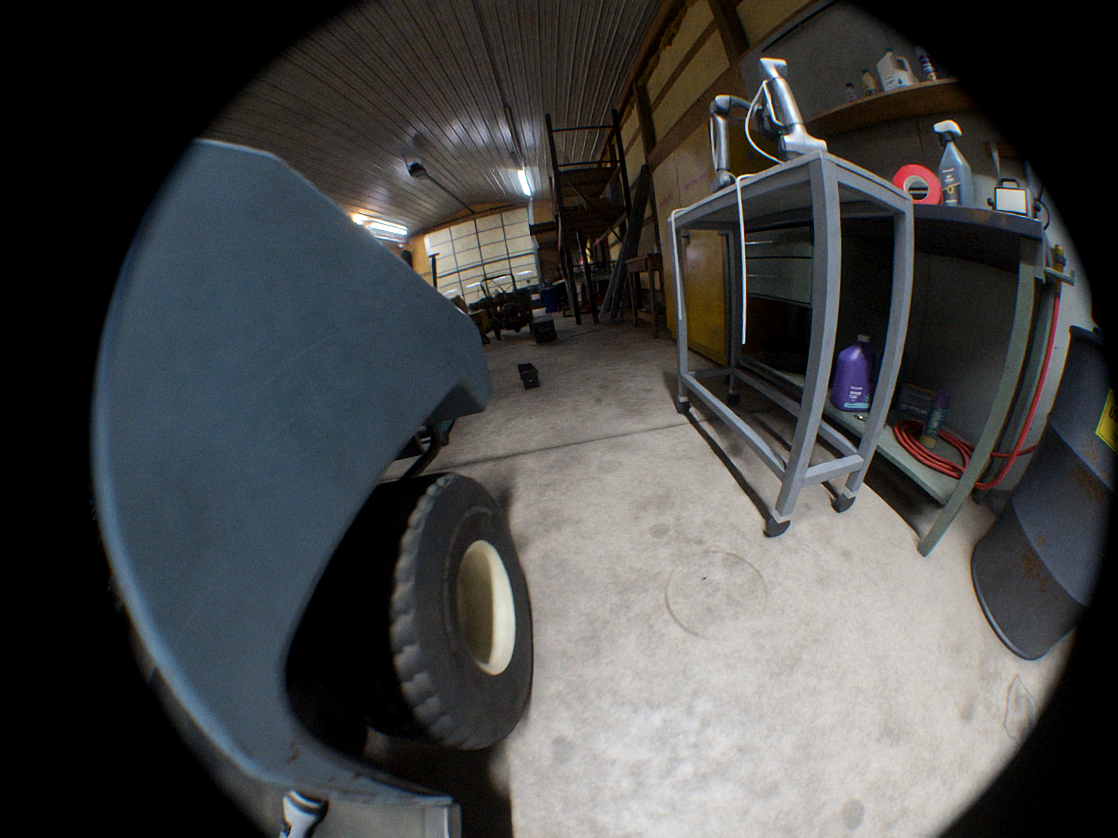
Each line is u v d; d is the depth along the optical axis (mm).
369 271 215
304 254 123
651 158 2675
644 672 482
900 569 498
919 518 597
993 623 216
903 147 355
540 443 1315
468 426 1598
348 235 171
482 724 244
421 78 1448
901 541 563
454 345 459
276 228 86
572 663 515
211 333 58
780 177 352
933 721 168
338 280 170
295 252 113
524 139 4087
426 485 345
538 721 407
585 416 1491
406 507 299
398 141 2943
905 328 411
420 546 272
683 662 487
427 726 196
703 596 611
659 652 515
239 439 84
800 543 671
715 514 824
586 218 4036
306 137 1311
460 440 1459
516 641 467
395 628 209
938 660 265
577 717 413
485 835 190
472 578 501
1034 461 199
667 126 2189
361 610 212
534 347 3275
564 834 209
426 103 2092
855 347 777
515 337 4271
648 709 414
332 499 161
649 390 1683
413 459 1357
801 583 574
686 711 398
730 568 660
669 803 250
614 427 1353
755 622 526
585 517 890
